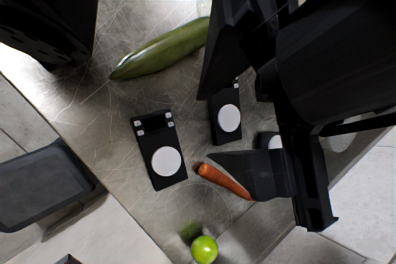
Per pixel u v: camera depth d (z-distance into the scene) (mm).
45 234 936
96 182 902
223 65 131
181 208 336
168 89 274
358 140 452
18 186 687
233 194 392
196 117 307
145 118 255
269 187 104
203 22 238
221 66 131
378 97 66
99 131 244
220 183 337
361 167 409
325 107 76
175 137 283
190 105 297
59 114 220
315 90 72
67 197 768
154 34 248
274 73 80
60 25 111
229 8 99
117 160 263
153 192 302
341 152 443
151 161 272
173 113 287
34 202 720
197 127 313
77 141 235
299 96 78
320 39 65
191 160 322
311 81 71
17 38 124
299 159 103
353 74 63
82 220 885
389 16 52
